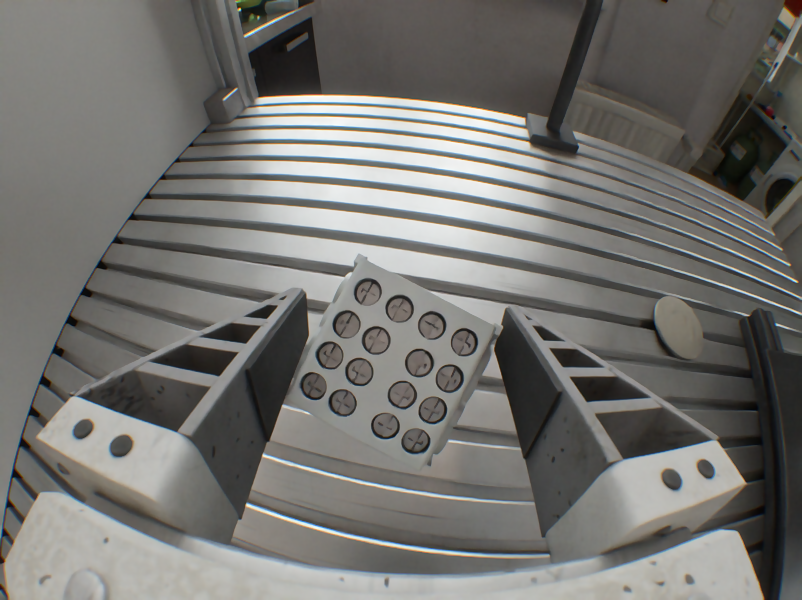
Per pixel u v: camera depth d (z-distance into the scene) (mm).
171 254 237
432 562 135
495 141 319
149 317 207
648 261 240
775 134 1320
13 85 91
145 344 194
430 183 277
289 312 87
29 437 142
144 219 274
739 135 1708
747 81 1274
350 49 804
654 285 226
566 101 283
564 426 58
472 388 105
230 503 51
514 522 144
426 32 727
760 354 174
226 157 310
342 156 298
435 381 85
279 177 288
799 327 201
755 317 183
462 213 258
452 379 89
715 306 216
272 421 75
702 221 277
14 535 94
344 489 155
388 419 87
